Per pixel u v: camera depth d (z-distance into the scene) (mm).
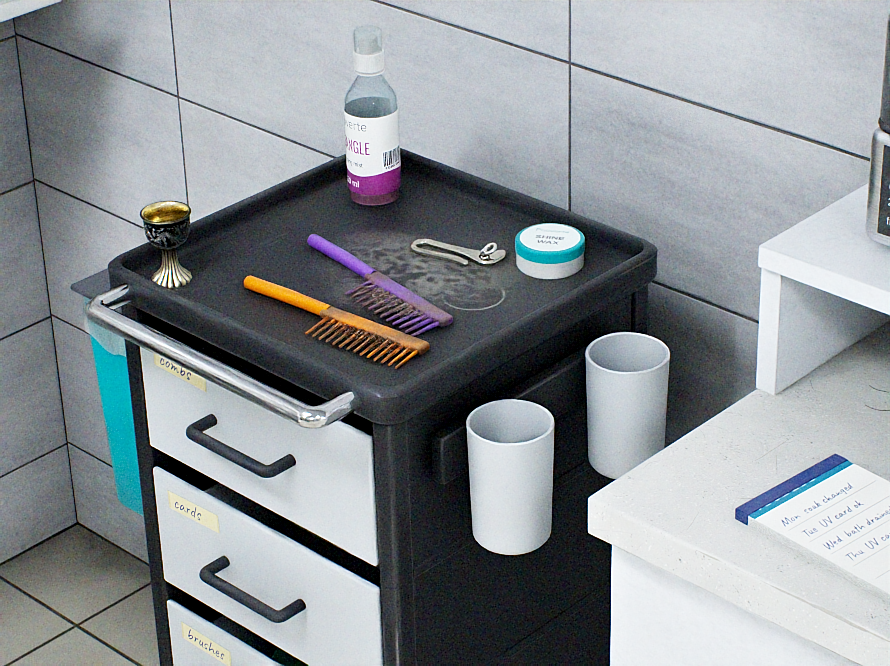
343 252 2000
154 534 2109
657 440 1938
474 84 2262
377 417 1783
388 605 1886
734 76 2020
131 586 3033
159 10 2583
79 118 2781
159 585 2139
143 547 3065
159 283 1979
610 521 1593
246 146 2564
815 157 1990
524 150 2247
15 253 2923
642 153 2135
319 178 2141
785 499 1576
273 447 1915
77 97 2767
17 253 2926
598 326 1967
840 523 1548
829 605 1481
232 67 2528
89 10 2680
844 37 1919
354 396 1785
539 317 1878
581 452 2011
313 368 1817
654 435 1932
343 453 1847
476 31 2231
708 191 2095
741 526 1564
